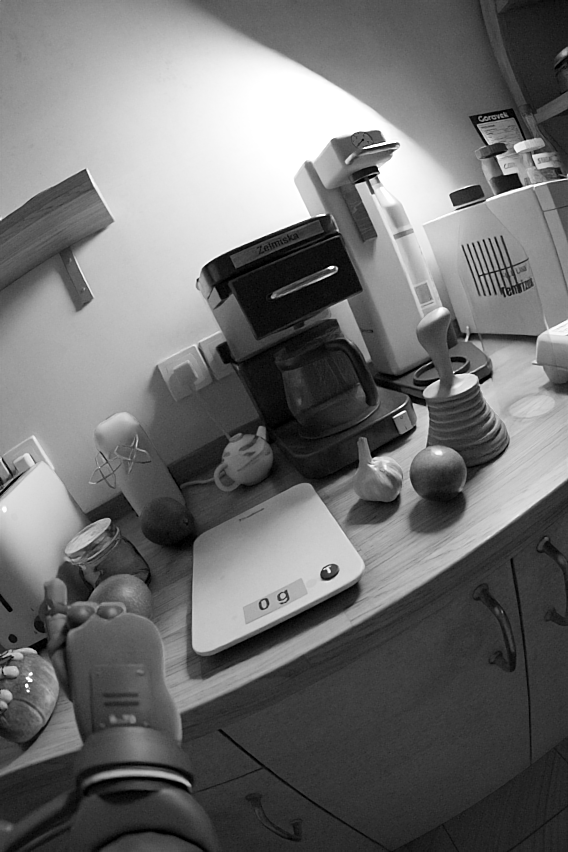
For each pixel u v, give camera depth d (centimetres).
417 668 39.5
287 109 66.6
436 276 84.5
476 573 32.4
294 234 45.3
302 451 54.7
